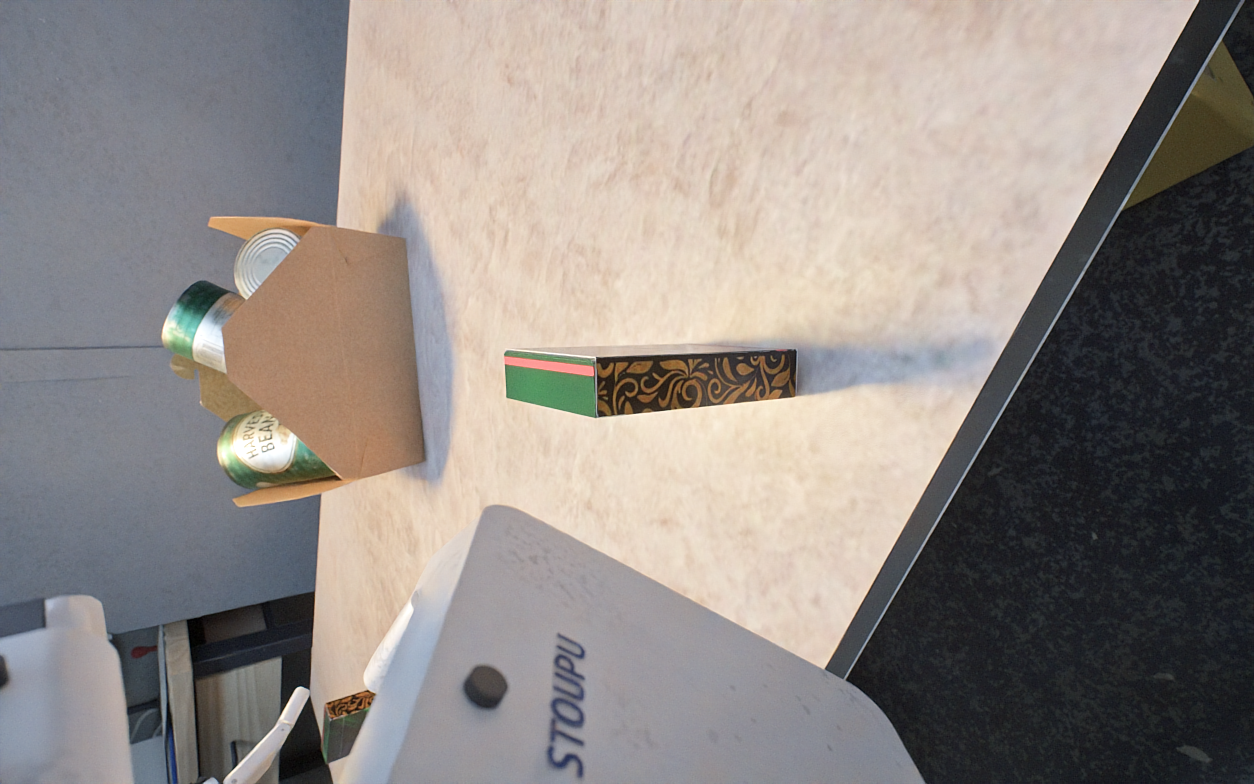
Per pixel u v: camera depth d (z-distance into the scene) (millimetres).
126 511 993
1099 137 170
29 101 720
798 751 89
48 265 798
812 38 238
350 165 730
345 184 751
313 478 602
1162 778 767
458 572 82
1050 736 861
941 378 208
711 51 278
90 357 865
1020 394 862
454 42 486
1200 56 167
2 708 57
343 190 760
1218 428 706
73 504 947
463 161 488
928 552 980
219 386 647
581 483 385
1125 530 779
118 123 769
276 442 577
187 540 1068
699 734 80
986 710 926
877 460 228
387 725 68
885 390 224
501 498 475
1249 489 689
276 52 816
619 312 344
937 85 203
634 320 334
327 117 881
